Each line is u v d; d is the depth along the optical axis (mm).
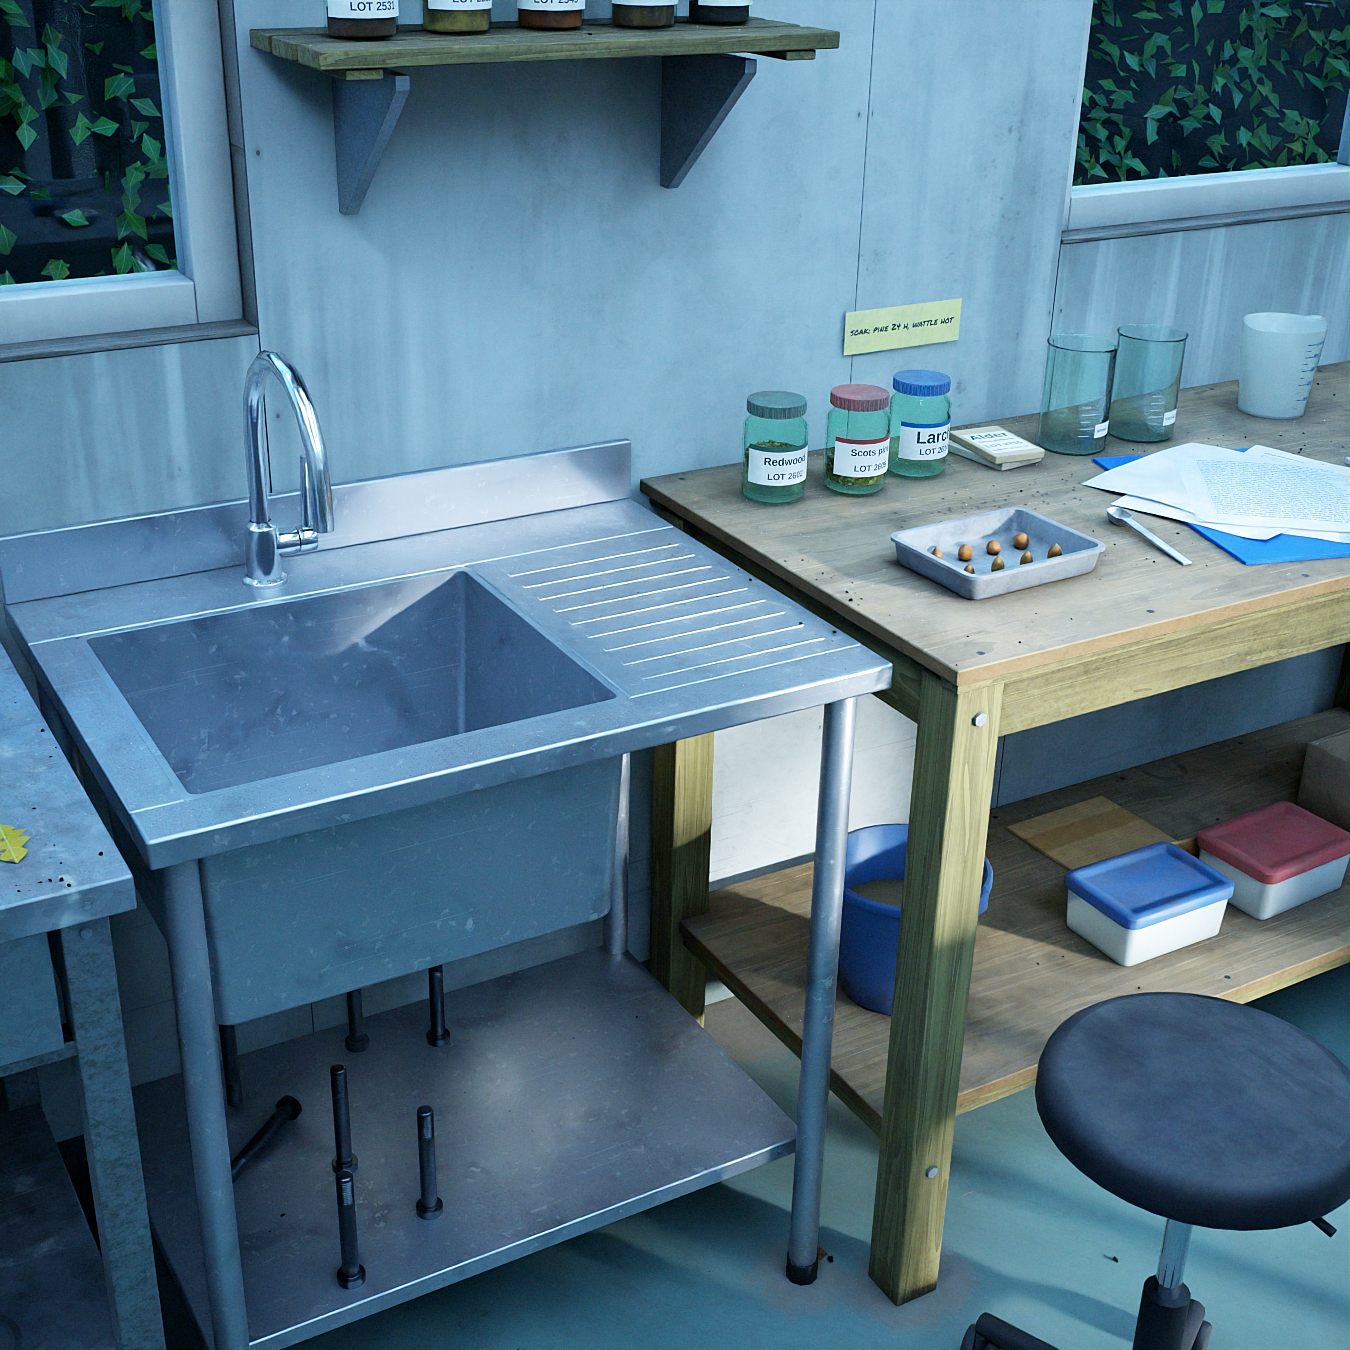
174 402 2027
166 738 2018
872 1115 2241
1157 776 3048
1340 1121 1736
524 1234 2079
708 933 2584
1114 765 3113
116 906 1462
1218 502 2320
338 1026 2431
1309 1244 2374
